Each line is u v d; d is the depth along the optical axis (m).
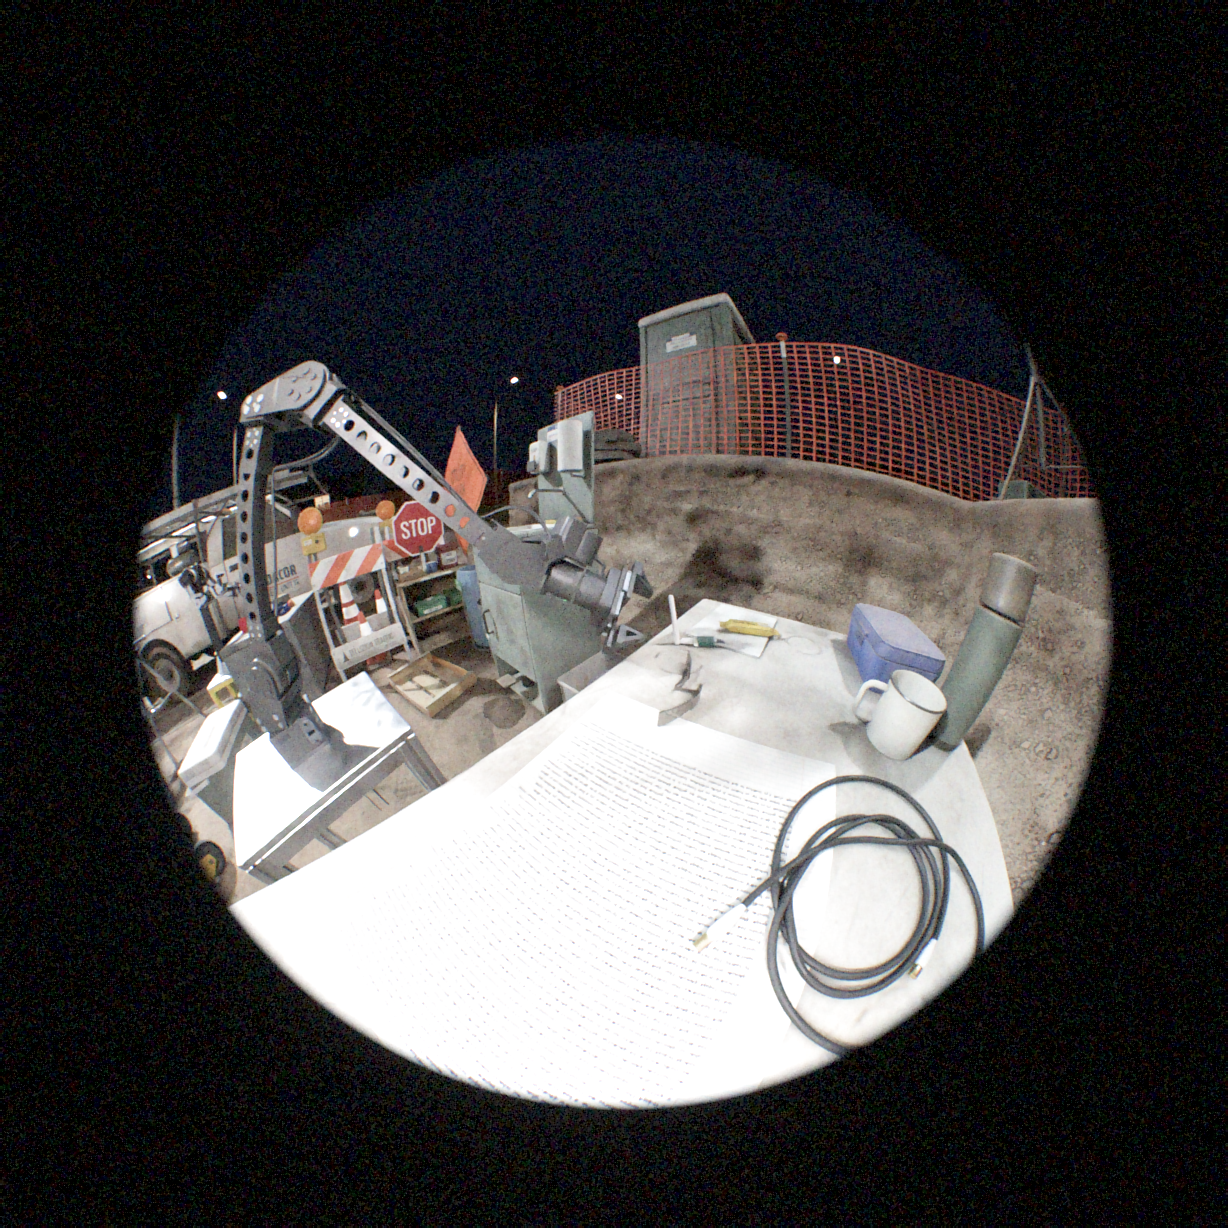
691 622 0.543
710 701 0.318
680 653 0.430
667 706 0.313
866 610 0.367
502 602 1.072
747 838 0.149
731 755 0.235
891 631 0.281
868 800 0.145
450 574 1.988
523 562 0.322
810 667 0.372
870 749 0.199
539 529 0.963
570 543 0.353
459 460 1.793
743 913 0.092
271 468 0.093
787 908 0.082
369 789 0.221
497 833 0.153
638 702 0.320
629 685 0.353
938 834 0.069
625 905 0.109
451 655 1.737
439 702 1.186
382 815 0.562
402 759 0.288
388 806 0.609
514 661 1.197
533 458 1.152
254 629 0.116
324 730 0.229
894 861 0.079
